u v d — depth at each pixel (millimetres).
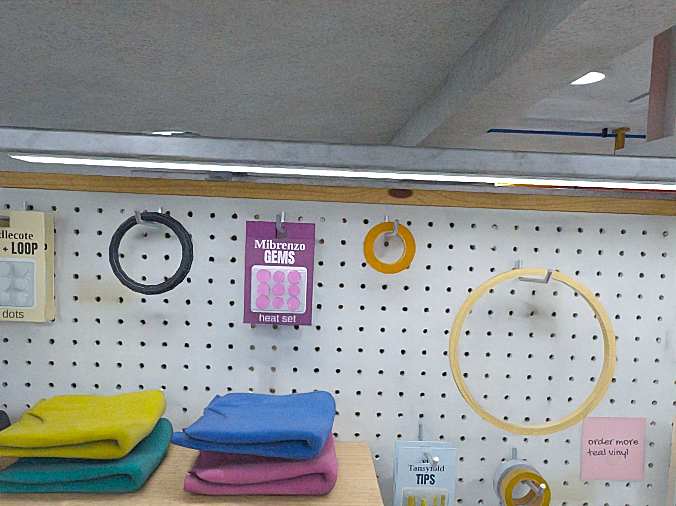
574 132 2834
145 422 528
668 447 648
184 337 620
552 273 582
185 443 489
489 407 637
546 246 630
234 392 625
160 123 1737
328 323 625
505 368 636
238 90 1390
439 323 630
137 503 475
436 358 632
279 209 616
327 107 1645
